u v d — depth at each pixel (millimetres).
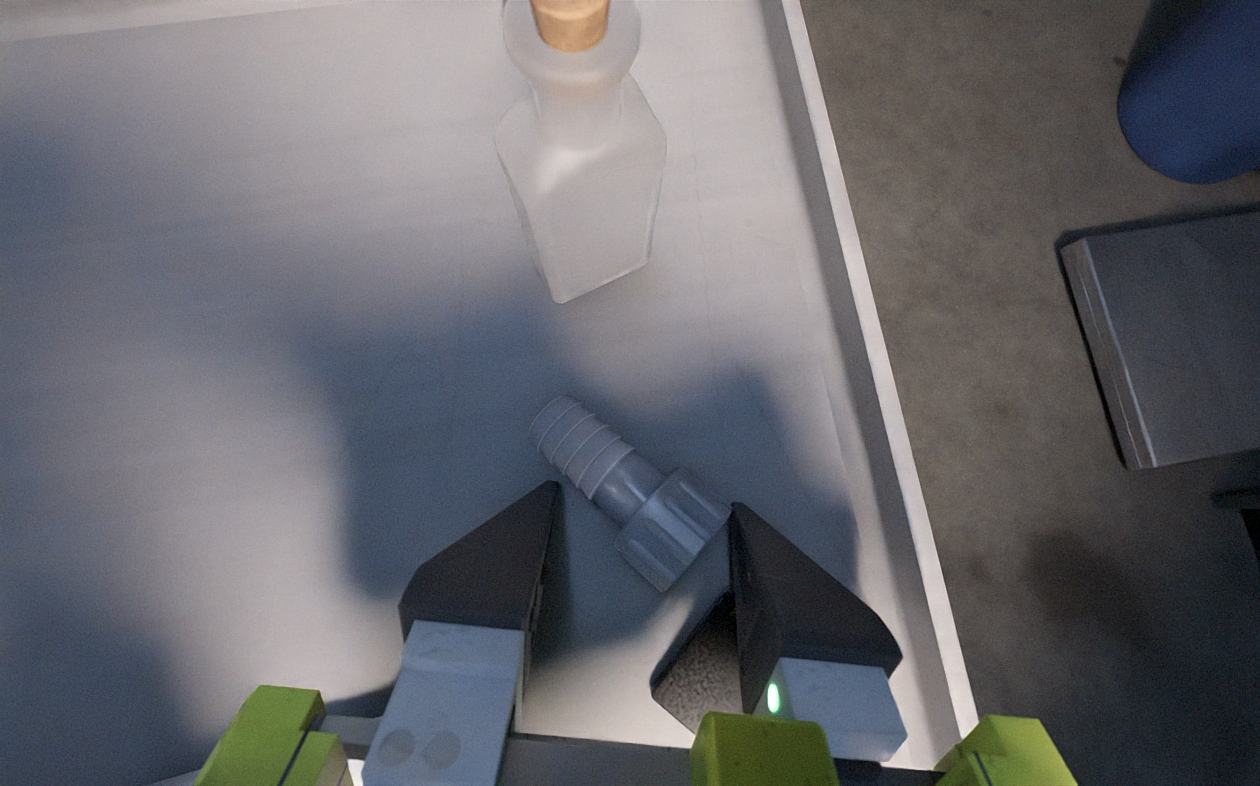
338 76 199
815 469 182
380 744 96
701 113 201
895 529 167
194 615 168
